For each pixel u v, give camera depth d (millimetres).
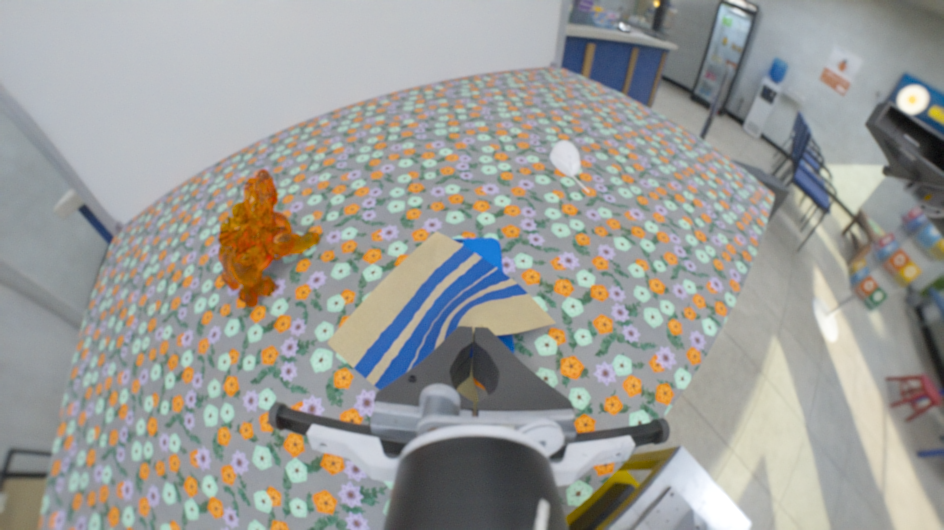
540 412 109
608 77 1302
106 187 267
